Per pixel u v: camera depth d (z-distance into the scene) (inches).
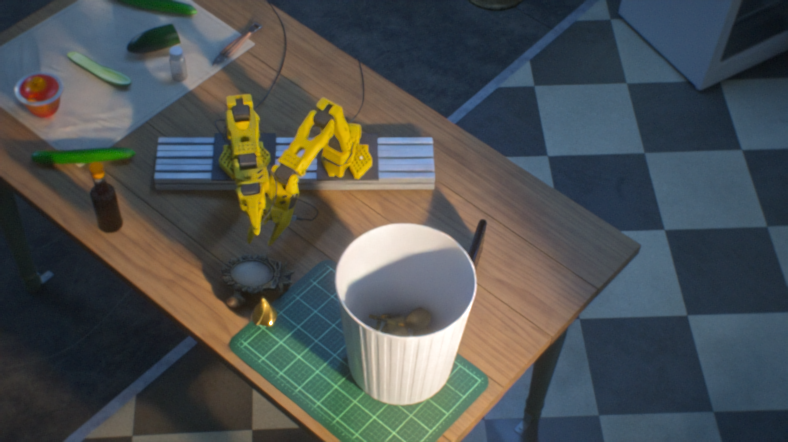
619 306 133.41
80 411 123.35
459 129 108.40
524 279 98.38
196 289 96.74
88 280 133.28
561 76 155.24
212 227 100.65
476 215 102.35
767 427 124.84
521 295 97.39
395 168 103.21
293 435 122.34
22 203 139.61
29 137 106.09
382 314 91.80
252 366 92.39
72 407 123.61
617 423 124.44
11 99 108.73
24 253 126.57
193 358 127.54
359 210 102.28
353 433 89.14
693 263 137.41
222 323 94.82
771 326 132.49
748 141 149.21
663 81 155.21
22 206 139.34
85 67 110.37
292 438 122.13
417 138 105.43
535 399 119.96
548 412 124.93
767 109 152.65
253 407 124.16
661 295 134.52
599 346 130.11
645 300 134.03
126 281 97.82
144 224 100.61
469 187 104.24
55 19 115.25
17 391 124.58
